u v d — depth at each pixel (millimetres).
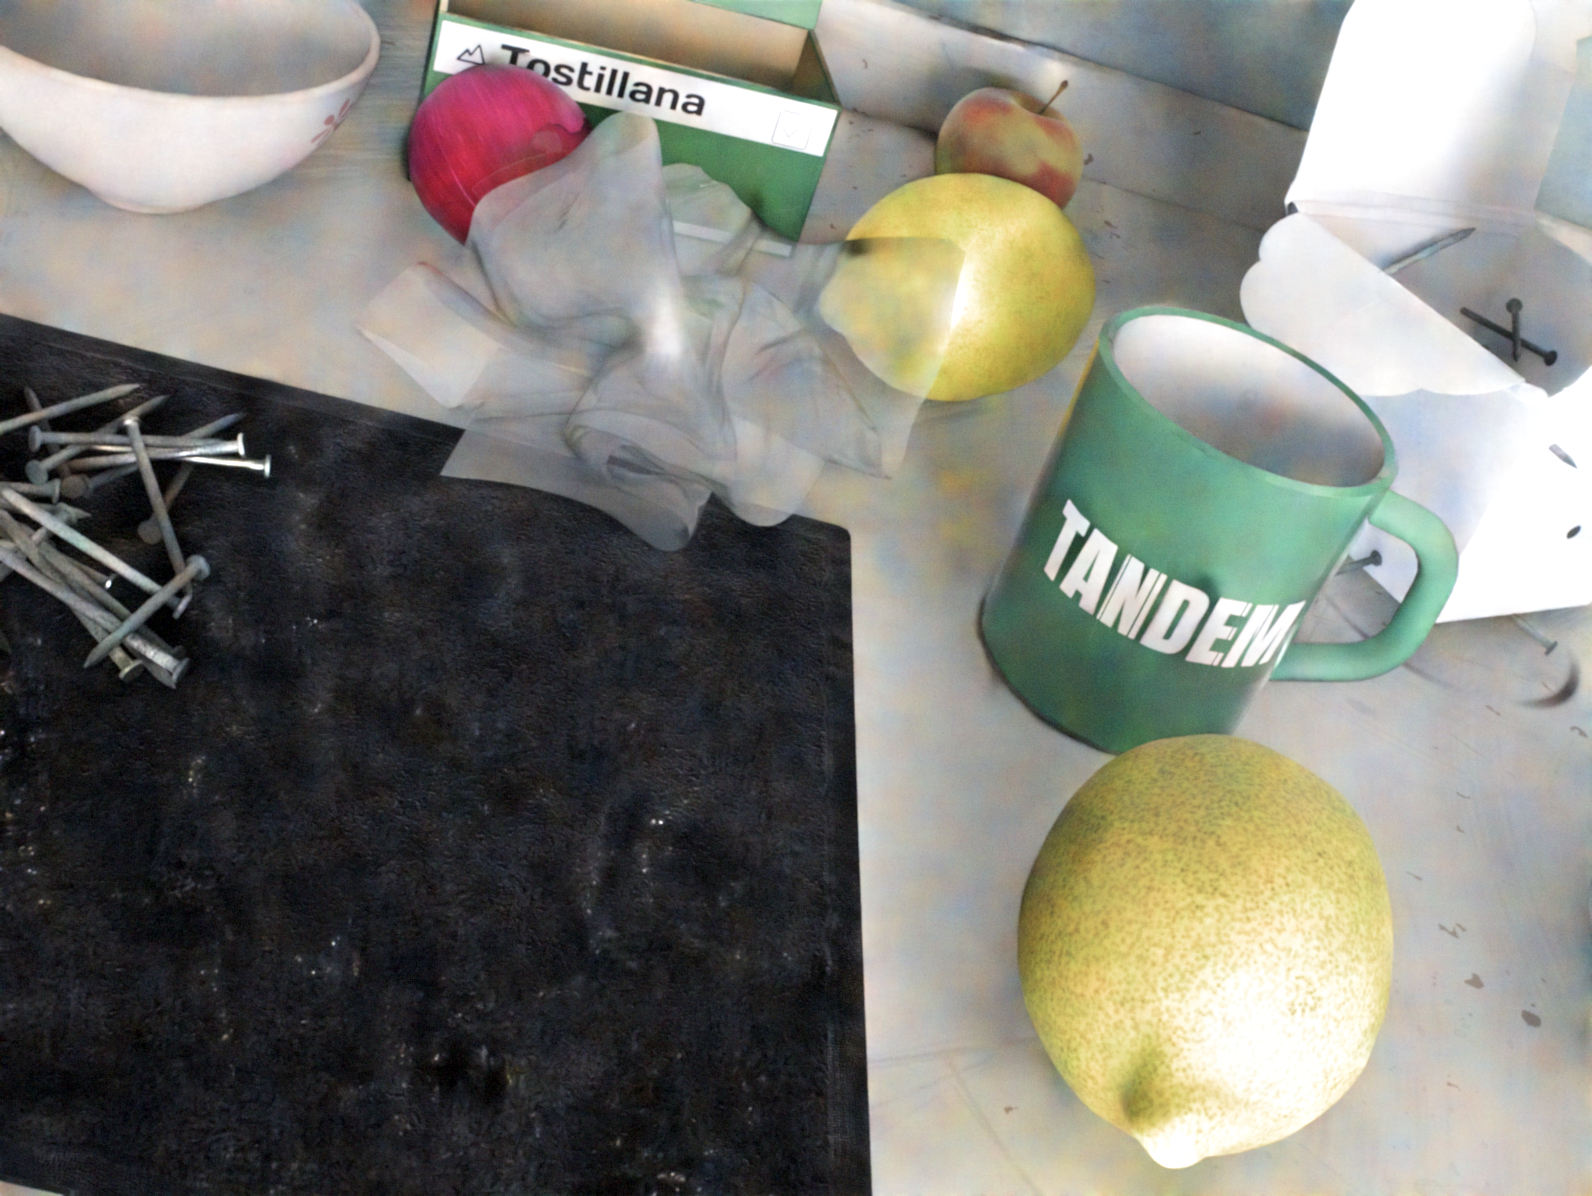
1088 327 640
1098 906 313
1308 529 390
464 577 409
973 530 501
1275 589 401
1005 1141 330
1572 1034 406
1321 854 315
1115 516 402
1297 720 476
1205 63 750
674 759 382
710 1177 300
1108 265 695
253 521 400
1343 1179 348
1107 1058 307
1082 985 311
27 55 497
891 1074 334
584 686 392
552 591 415
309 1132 282
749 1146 308
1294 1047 299
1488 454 476
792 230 597
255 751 345
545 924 334
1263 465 456
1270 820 316
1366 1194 346
